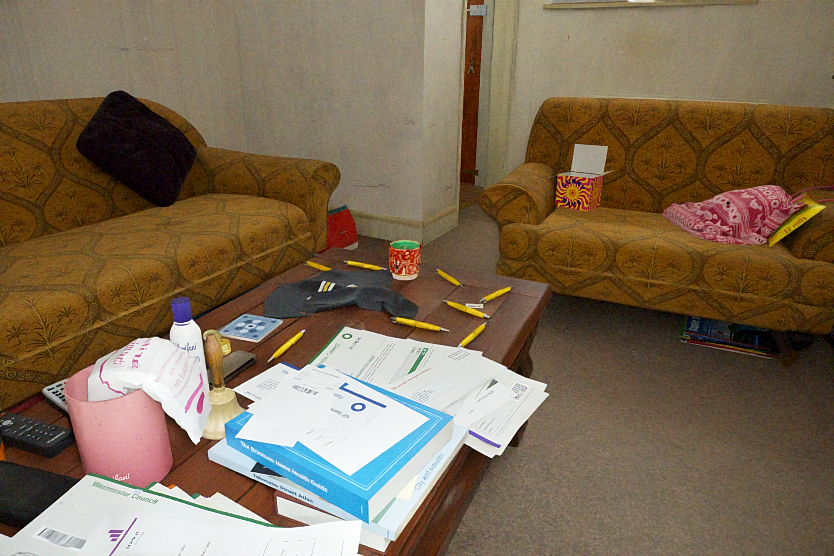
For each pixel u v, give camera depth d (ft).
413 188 10.020
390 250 4.743
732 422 5.430
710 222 6.629
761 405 5.700
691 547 4.045
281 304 4.294
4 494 2.272
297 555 1.950
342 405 2.594
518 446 5.063
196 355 3.022
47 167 6.817
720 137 7.492
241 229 6.779
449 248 10.163
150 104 8.319
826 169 7.070
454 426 2.665
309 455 2.287
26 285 4.933
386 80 9.598
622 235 6.639
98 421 2.285
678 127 7.670
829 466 4.862
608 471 4.772
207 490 2.485
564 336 7.045
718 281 6.179
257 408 2.543
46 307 4.777
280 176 7.890
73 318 4.953
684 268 6.282
